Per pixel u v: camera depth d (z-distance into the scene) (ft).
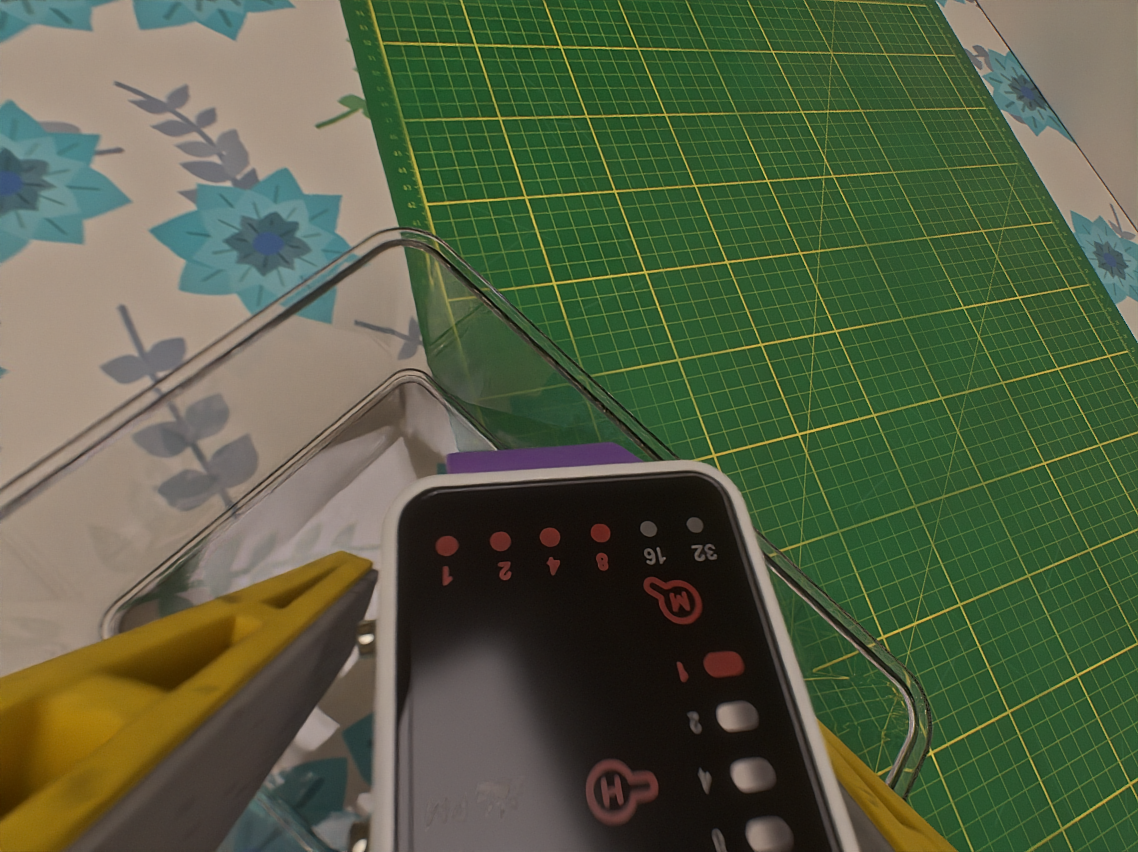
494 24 1.039
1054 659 0.915
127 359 0.710
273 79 0.892
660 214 0.998
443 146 0.925
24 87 0.785
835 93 1.234
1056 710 0.885
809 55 1.253
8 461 0.644
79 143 0.780
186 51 0.868
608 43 1.101
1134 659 0.956
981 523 0.964
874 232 1.125
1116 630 0.966
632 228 0.972
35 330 0.693
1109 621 0.968
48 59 0.807
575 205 0.956
